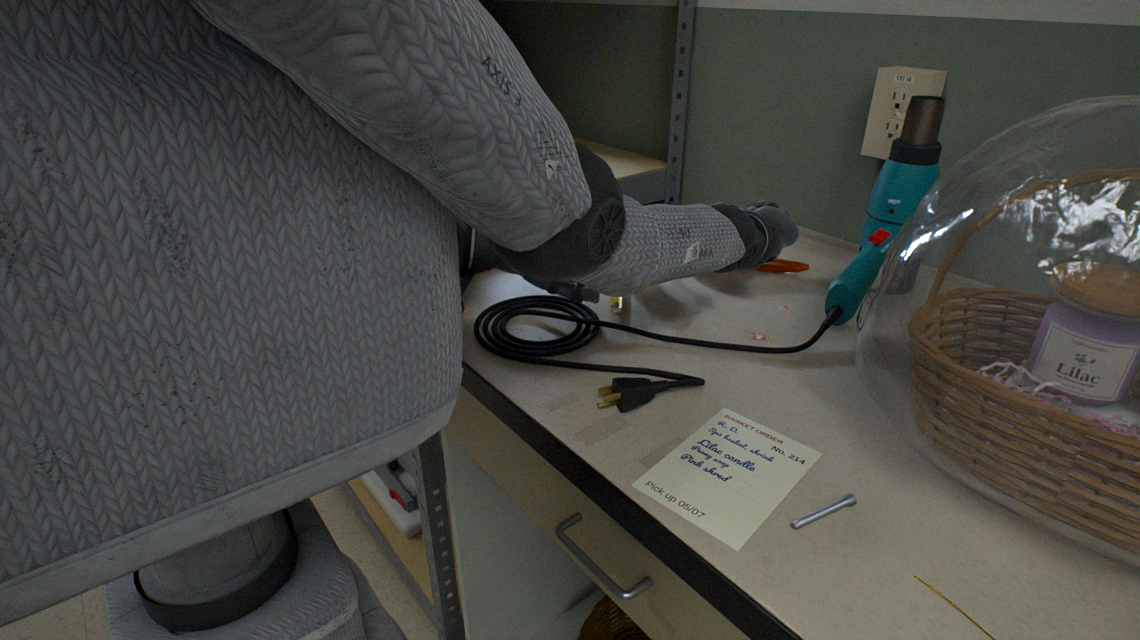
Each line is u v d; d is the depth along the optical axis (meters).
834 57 0.905
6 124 0.217
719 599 0.425
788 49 0.957
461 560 1.019
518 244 0.365
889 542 0.442
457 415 0.789
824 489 0.489
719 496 0.482
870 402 0.592
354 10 0.218
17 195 0.225
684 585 0.506
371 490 1.533
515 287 0.816
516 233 0.355
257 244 0.285
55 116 0.224
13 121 0.217
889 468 0.510
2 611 0.277
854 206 0.946
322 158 0.289
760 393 0.605
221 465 0.313
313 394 0.330
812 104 0.952
